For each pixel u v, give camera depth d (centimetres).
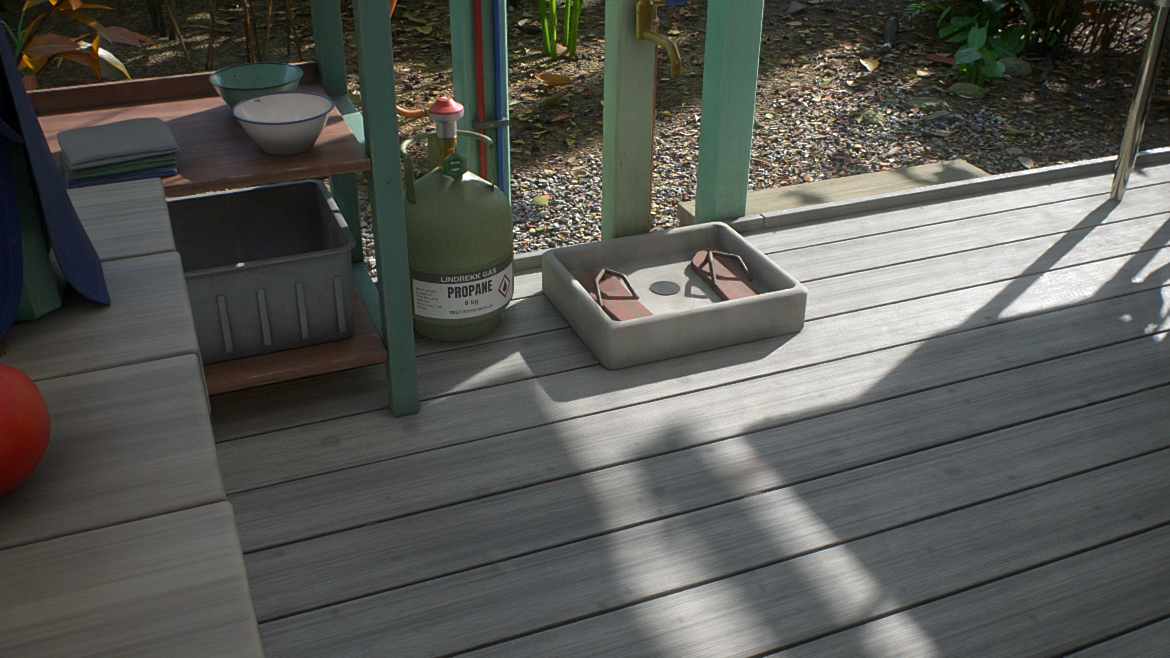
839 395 192.7
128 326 49.8
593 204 310.4
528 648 140.4
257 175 157.6
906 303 222.6
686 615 145.8
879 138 360.9
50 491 39.3
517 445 178.9
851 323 215.2
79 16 294.4
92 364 46.9
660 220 302.5
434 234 194.2
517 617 145.2
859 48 456.4
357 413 187.2
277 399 190.1
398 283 173.9
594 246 224.5
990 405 190.2
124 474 40.2
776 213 254.0
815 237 250.0
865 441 180.6
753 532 160.5
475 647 140.9
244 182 157.3
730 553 156.5
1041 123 375.6
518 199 314.7
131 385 45.5
